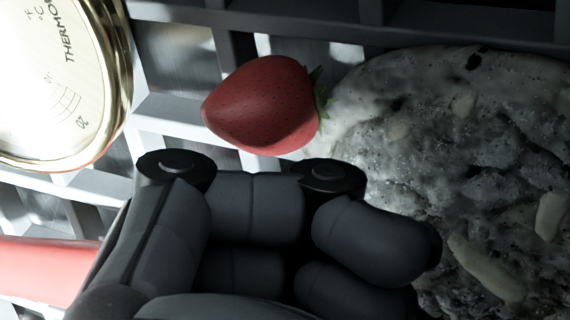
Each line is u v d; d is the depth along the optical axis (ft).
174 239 0.445
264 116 0.759
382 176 0.779
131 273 0.416
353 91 0.764
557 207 0.702
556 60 0.666
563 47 0.663
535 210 0.716
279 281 0.529
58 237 1.305
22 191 1.326
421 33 0.719
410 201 0.776
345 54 0.841
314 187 0.488
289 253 0.524
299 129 0.768
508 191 0.711
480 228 0.751
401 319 0.499
